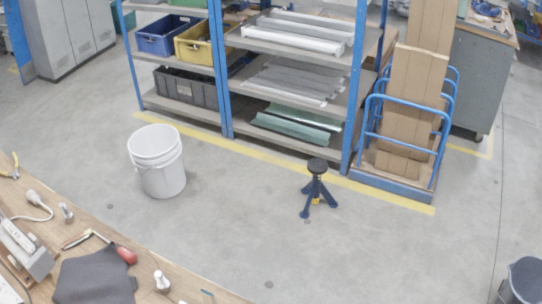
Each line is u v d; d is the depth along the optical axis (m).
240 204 2.213
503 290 1.494
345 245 1.973
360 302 1.708
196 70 2.429
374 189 2.278
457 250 1.896
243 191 2.292
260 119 2.634
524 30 3.897
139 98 2.901
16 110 3.123
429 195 2.116
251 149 2.588
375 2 4.966
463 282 1.735
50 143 2.698
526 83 3.329
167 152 2.055
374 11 4.666
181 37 2.455
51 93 3.311
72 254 0.880
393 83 1.862
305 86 2.354
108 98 3.162
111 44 3.992
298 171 2.415
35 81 3.552
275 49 2.053
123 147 2.635
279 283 1.809
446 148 2.554
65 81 3.476
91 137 2.737
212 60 2.369
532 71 3.560
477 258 1.840
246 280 1.825
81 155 2.576
